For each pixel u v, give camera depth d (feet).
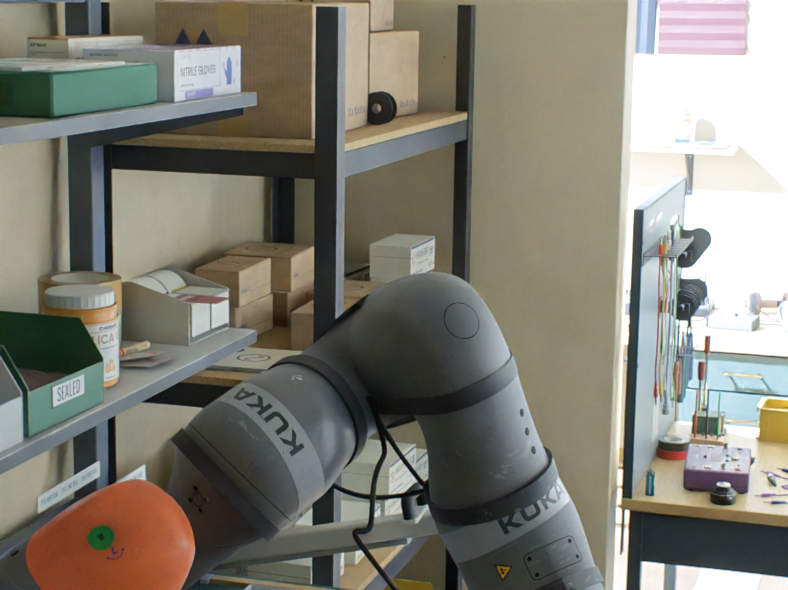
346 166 8.142
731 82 19.320
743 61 19.241
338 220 8.044
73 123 6.018
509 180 10.501
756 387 17.536
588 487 10.684
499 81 10.415
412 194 10.702
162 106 6.732
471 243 10.642
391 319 5.365
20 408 5.867
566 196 10.412
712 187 19.582
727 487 10.555
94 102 6.279
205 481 5.140
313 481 5.190
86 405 6.335
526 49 10.333
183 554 4.902
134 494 4.930
